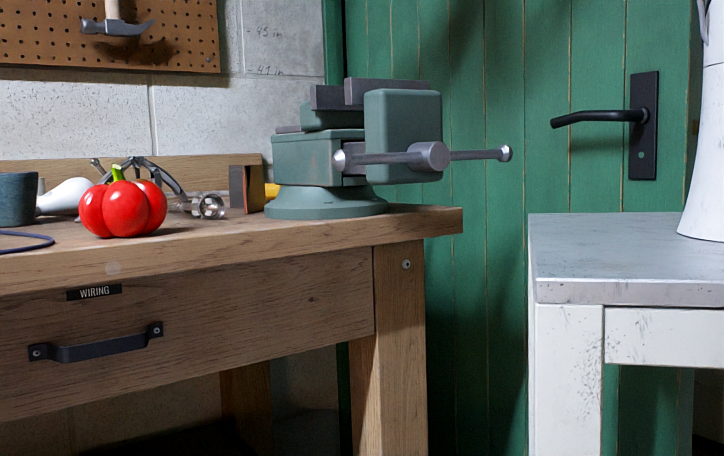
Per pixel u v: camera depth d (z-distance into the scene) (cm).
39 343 62.0
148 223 66.5
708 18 50.8
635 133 88.8
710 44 50.4
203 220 81.8
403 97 67.7
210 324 72.2
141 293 67.4
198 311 71.3
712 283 35.6
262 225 73.5
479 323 120.7
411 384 90.7
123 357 66.8
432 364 134.5
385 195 143.2
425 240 132.4
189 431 119.2
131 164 89.3
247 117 138.5
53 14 112.6
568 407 38.4
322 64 148.4
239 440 116.7
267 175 142.5
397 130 67.6
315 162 79.4
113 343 62.9
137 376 67.9
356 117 79.3
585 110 89.1
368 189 83.1
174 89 128.7
